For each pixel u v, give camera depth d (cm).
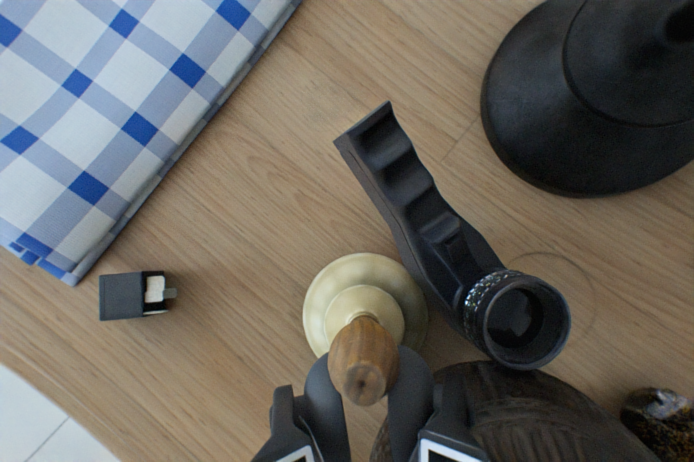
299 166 29.2
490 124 27.3
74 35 29.5
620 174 25.9
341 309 22.6
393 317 22.5
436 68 29.2
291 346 28.2
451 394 13.7
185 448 28.1
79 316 29.2
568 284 27.6
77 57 29.4
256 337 28.4
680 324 27.0
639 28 21.3
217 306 28.8
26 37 29.7
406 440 13.6
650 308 27.2
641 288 27.3
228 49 28.9
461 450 11.5
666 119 21.7
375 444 20.8
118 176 28.3
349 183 28.9
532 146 26.2
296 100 29.6
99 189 28.1
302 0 30.2
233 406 28.1
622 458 16.5
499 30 29.2
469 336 21.0
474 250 22.1
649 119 21.7
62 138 28.5
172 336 28.8
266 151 29.5
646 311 27.2
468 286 21.5
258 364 28.3
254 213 29.1
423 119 29.0
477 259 22.2
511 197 28.2
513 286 19.7
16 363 31.7
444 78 29.2
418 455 12.7
